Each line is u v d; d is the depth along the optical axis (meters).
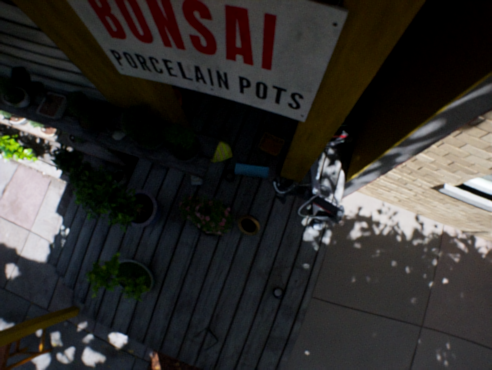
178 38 0.788
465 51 0.762
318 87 0.820
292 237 1.859
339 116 0.957
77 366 2.305
